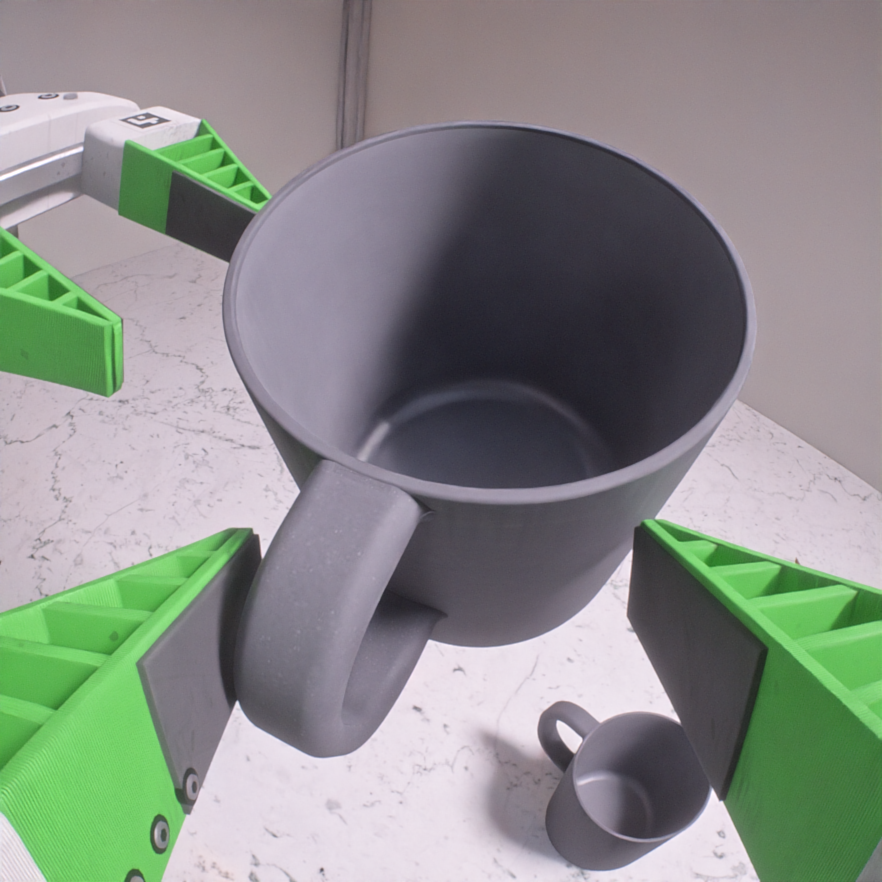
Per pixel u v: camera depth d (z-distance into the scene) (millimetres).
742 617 58
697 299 107
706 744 61
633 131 727
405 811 348
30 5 603
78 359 106
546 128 114
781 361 696
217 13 834
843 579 63
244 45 906
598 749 345
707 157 665
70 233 882
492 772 375
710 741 60
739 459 665
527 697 424
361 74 1058
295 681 66
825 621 60
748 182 638
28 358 106
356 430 164
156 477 569
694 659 68
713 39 582
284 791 350
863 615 59
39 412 630
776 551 553
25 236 823
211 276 932
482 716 410
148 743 51
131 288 892
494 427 171
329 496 72
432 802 355
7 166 140
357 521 70
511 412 173
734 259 93
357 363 151
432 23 894
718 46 582
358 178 116
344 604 66
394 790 360
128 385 685
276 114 1033
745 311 87
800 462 670
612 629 476
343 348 143
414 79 982
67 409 639
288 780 357
